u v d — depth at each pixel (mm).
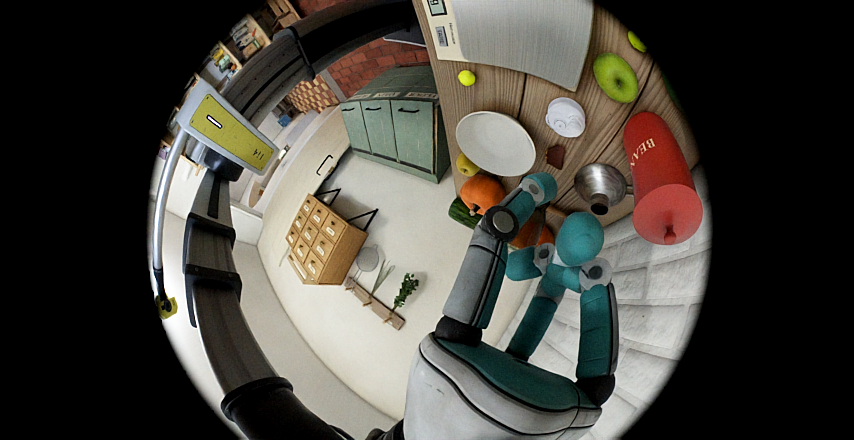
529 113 214
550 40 62
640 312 84
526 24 58
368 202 1080
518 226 68
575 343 217
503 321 707
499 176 447
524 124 243
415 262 895
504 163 339
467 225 729
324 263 772
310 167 1235
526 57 107
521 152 293
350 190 1156
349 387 717
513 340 80
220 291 57
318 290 978
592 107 116
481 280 57
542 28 51
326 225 836
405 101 622
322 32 180
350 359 788
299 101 2010
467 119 263
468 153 353
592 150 179
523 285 737
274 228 1153
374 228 1010
